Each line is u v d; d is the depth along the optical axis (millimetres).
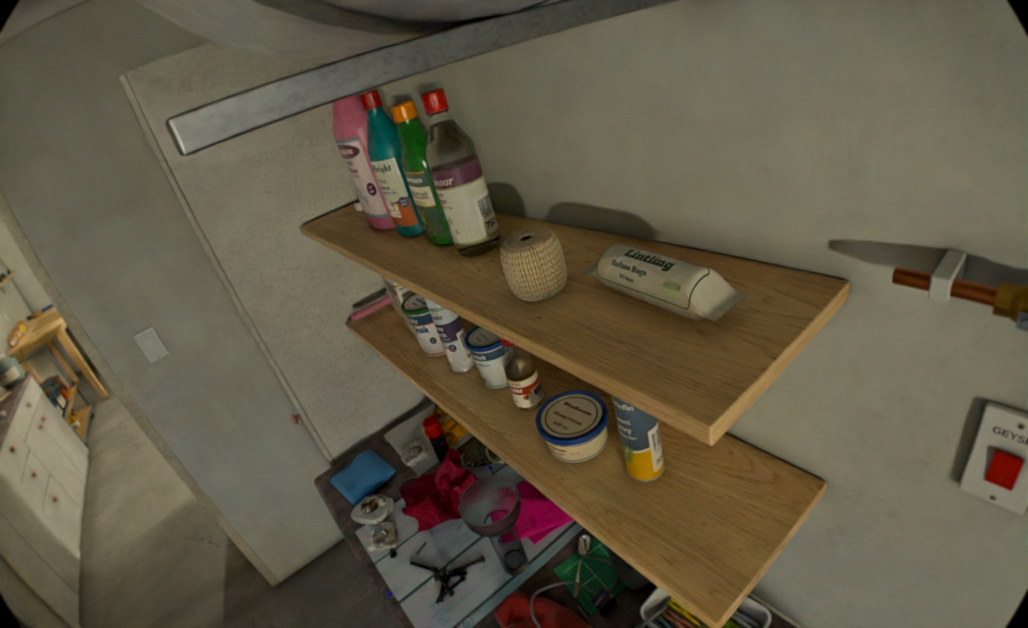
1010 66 287
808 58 410
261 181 1245
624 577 922
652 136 589
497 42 320
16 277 4823
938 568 531
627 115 603
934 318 426
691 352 449
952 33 312
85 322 1565
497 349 929
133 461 3484
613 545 633
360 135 938
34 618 1593
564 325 543
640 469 692
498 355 936
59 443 3198
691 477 688
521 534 1129
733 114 495
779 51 427
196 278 1755
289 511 2209
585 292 594
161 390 1769
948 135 350
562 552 1079
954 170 359
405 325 1301
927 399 464
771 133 473
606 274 554
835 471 605
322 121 1296
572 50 619
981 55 302
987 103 316
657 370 440
